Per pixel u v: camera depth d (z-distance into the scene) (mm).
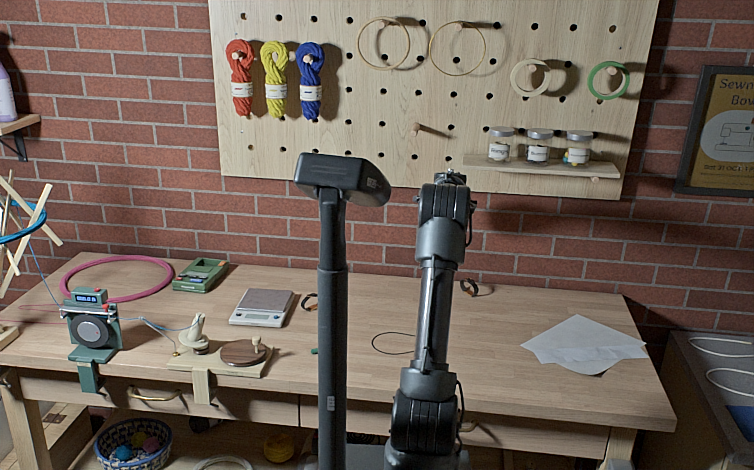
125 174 2241
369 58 1942
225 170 2146
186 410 1858
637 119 1948
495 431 1747
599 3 1803
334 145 2063
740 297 2130
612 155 1963
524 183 2033
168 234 2313
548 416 1634
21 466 2032
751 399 1867
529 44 1868
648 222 2070
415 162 2051
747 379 1955
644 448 2375
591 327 1973
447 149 2021
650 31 1815
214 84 2073
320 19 1915
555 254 2153
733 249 2069
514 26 1854
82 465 2275
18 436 1982
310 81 1919
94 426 2707
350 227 2210
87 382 1763
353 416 1790
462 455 1534
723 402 1851
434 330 1351
